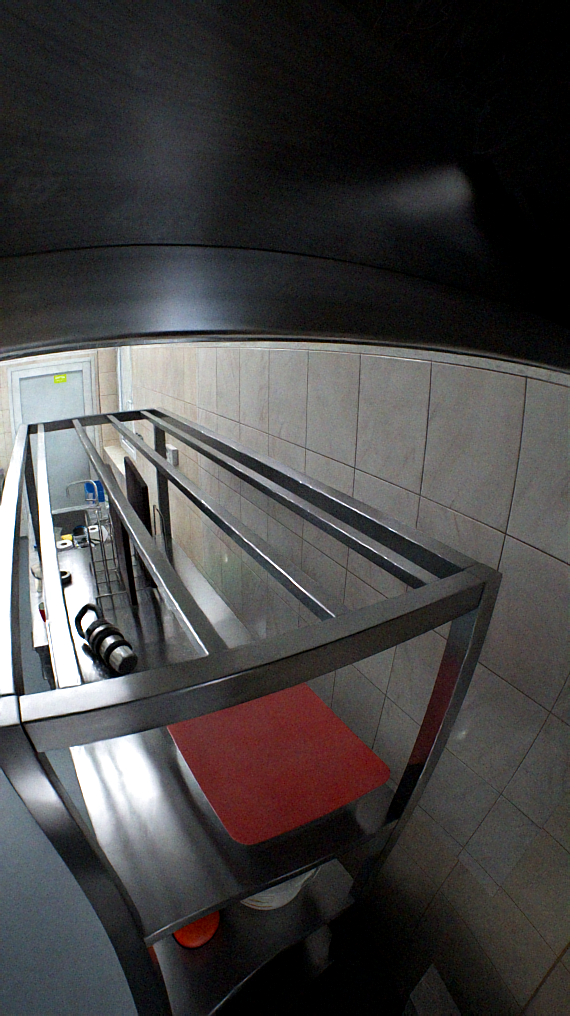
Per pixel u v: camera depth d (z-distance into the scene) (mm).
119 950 466
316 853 649
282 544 1444
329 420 1110
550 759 612
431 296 155
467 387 721
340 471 1106
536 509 637
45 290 98
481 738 779
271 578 1557
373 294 144
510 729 708
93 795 748
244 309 126
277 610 1557
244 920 874
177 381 2153
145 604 1470
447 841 867
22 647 3148
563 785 581
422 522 884
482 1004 821
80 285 102
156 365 2468
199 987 756
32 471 1618
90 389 4901
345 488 1100
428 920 952
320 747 771
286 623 1511
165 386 2354
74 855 358
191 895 556
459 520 795
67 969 1223
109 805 731
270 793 668
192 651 1249
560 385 552
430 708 623
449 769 868
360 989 1182
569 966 614
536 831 631
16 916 1342
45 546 596
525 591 674
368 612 457
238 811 630
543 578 638
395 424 906
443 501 824
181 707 354
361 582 1101
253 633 1793
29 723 292
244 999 1054
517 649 696
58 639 403
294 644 408
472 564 554
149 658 1209
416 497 888
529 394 609
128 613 1415
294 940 830
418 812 975
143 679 356
